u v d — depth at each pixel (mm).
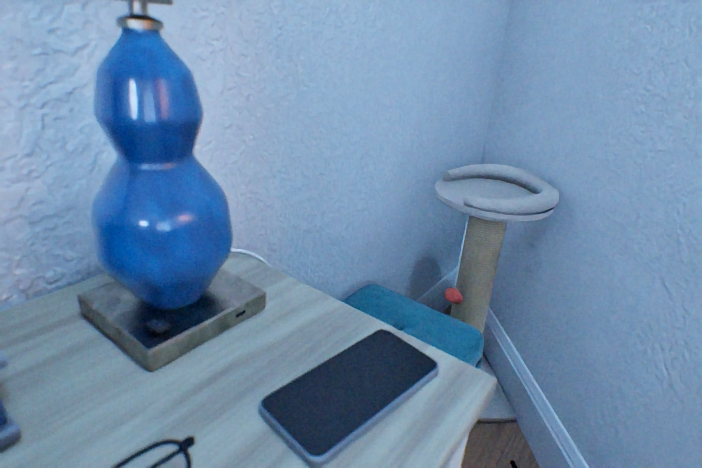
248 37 601
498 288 1308
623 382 783
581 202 917
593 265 873
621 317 792
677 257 674
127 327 390
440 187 1014
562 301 977
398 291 1249
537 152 1100
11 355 383
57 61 434
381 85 882
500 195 990
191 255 376
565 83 985
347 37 759
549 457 989
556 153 1015
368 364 388
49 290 493
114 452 305
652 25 735
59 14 424
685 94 667
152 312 412
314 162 789
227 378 375
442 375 395
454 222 1438
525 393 1104
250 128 651
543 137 1074
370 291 978
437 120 1123
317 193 823
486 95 1331
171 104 341
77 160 476
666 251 696
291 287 511
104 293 435
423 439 332
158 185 359
